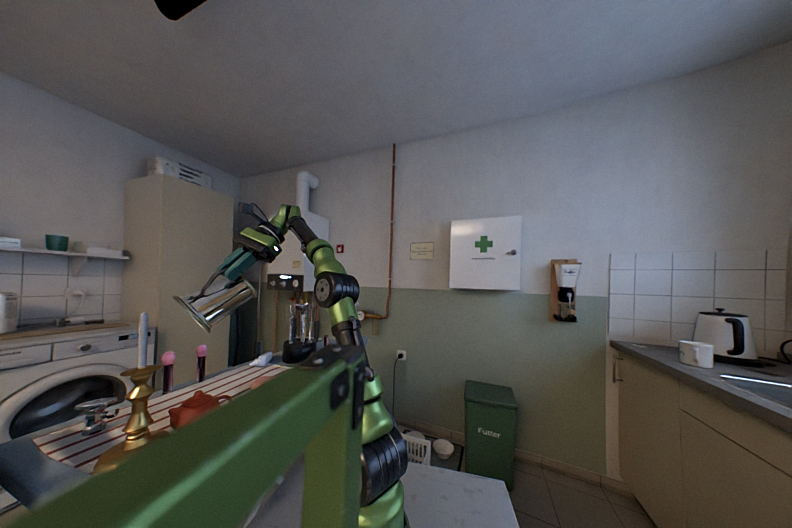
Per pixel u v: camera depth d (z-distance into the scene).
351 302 0.458
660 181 1.355
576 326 1.485
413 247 1.923
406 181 1.962
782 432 0.689
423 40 1.151
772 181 1.216
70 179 1.733
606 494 1.383
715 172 1.281
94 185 1.822
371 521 0.331
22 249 1.463
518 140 1.638
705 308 1.273
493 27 1.092
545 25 1.085
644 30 1.120
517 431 1.603
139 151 2.030
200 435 0.076
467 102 1.518
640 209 1.383
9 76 1.574
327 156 2.226
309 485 0.151
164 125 1.896
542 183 1.575
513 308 1.626
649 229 1.366
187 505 0.060
